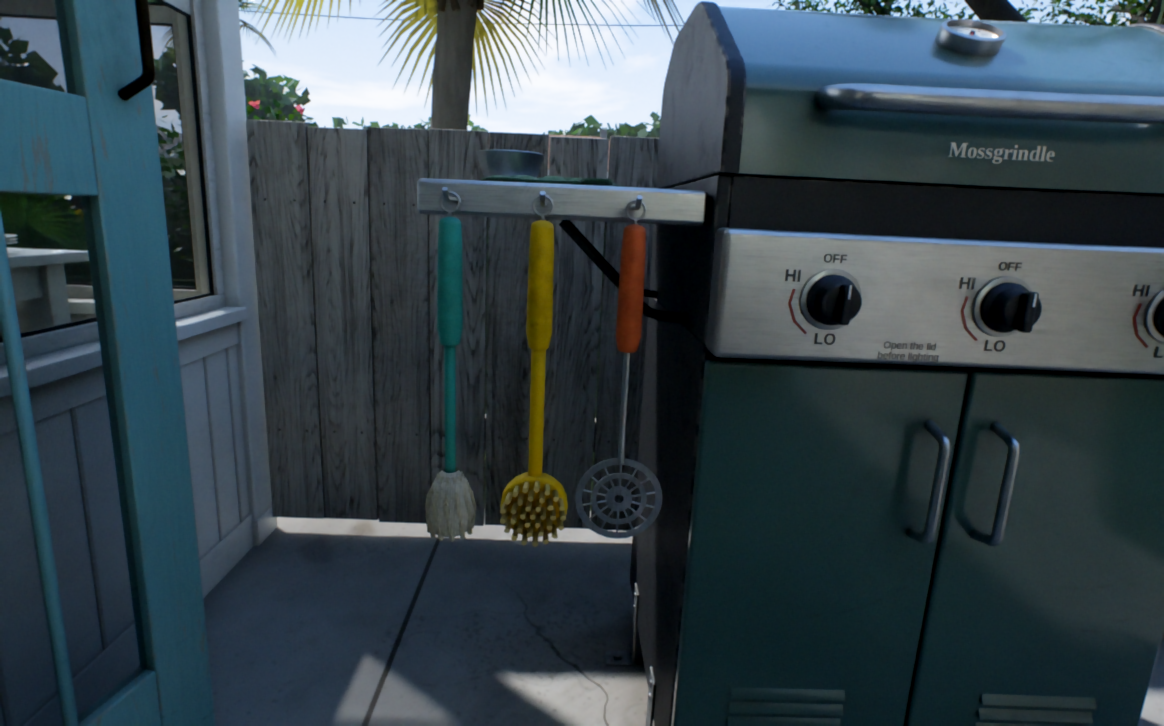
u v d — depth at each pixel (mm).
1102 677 793
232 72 1359
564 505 721
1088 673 791
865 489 731
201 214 1357
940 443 683
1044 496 737
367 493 1613
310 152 1428
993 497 736
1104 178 675
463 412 1570
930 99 591
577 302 1515
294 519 1700
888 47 715
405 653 1205
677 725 798
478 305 1512
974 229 688
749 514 735
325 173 1439
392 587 1415
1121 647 783
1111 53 732
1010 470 685
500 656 1209
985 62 695
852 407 708
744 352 663
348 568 1481
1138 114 599
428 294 1508
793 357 666
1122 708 803
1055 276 651
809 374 699
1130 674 792
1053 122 661
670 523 875
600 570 1522
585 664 1197
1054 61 706
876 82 655
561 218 700
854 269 646
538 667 1184
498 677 1153
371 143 1426
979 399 709
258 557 1509
